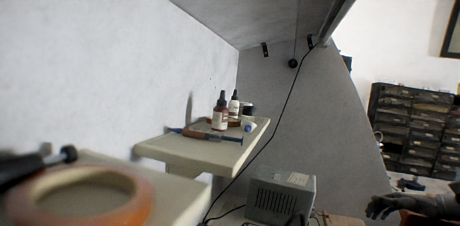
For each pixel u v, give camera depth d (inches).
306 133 31.66
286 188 26.85
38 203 4.79
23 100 6.25
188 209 5.89
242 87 33.44
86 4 7.83
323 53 29.49
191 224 24.64
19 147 6.31
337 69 29.24
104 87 9.79
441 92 48.97
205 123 21.47
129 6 10.20
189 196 6.56
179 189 6.91
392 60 57.47
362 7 57.84
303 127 31.67
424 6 52.86
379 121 55.27
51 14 6.58
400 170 54.71
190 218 6.10
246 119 27.12
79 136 8.79
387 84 52.93
